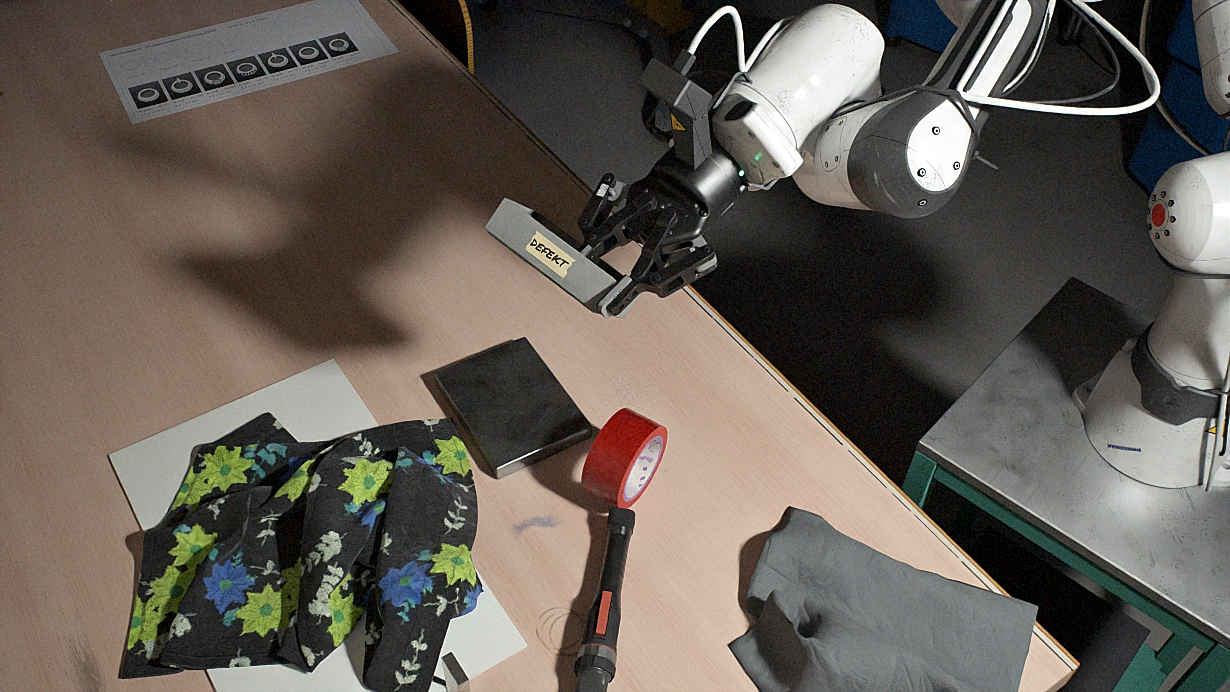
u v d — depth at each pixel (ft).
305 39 5.786
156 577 3.542
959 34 3.069
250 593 3.509
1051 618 5.172
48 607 3.484
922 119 2.934
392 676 3.305
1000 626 3.478
